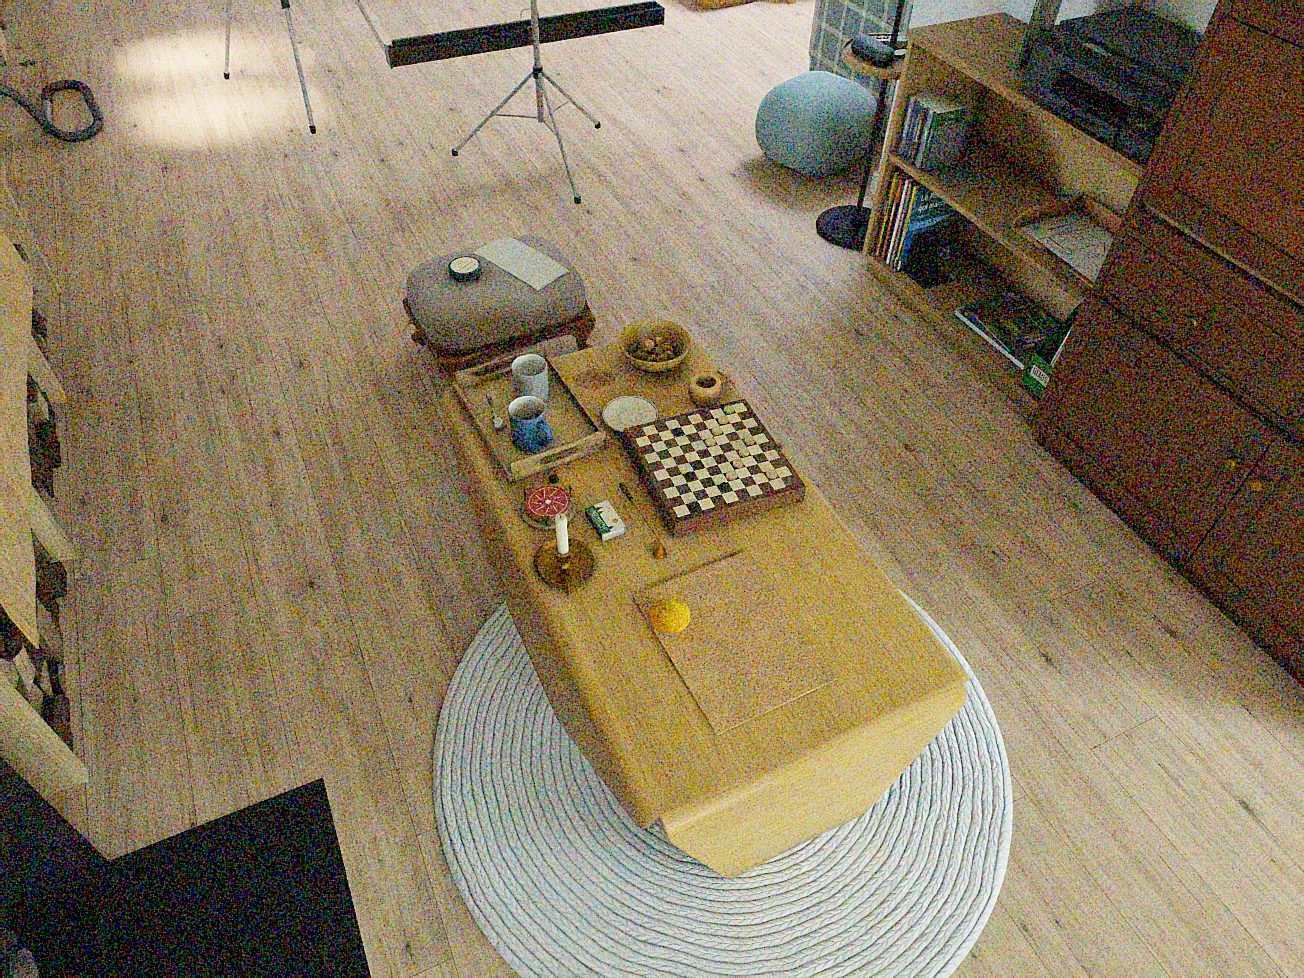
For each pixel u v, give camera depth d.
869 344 2.905
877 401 2.717
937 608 2.201
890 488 2.472
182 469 2.472
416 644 2.103
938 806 1.850
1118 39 2.159
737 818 1.538
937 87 2.783
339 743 1.931
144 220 3.329
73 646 2.082
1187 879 1.769
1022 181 2.763
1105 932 1.699
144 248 3.204
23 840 1.454
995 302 2.909
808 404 2.702
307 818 1.817
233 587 2.205
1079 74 2.161
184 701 1.992
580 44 4.517
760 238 3.324
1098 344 2.257
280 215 3.370
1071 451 2.436
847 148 3.488
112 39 4.451
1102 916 1.718
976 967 1.653
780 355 2.859
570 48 4.480
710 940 1.667
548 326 2.633
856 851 1.784
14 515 1.796
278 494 2.416
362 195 3.480
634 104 4.065
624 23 3.485
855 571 1.812
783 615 1.731
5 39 4.427
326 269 3.136
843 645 1.692
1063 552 2.329
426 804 1.843
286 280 3.087
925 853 1.784
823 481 2.486
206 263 3.147
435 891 1.727
